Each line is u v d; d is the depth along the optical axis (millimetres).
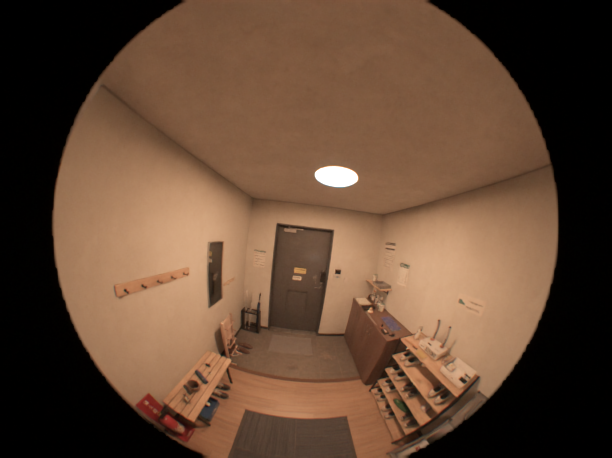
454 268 747
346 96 357
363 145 635
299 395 818
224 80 275
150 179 481
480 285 427
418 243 1326
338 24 94
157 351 337
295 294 2272
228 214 1575
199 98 326
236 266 1905
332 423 393
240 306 2029
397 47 111
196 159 866
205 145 705
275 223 2301
